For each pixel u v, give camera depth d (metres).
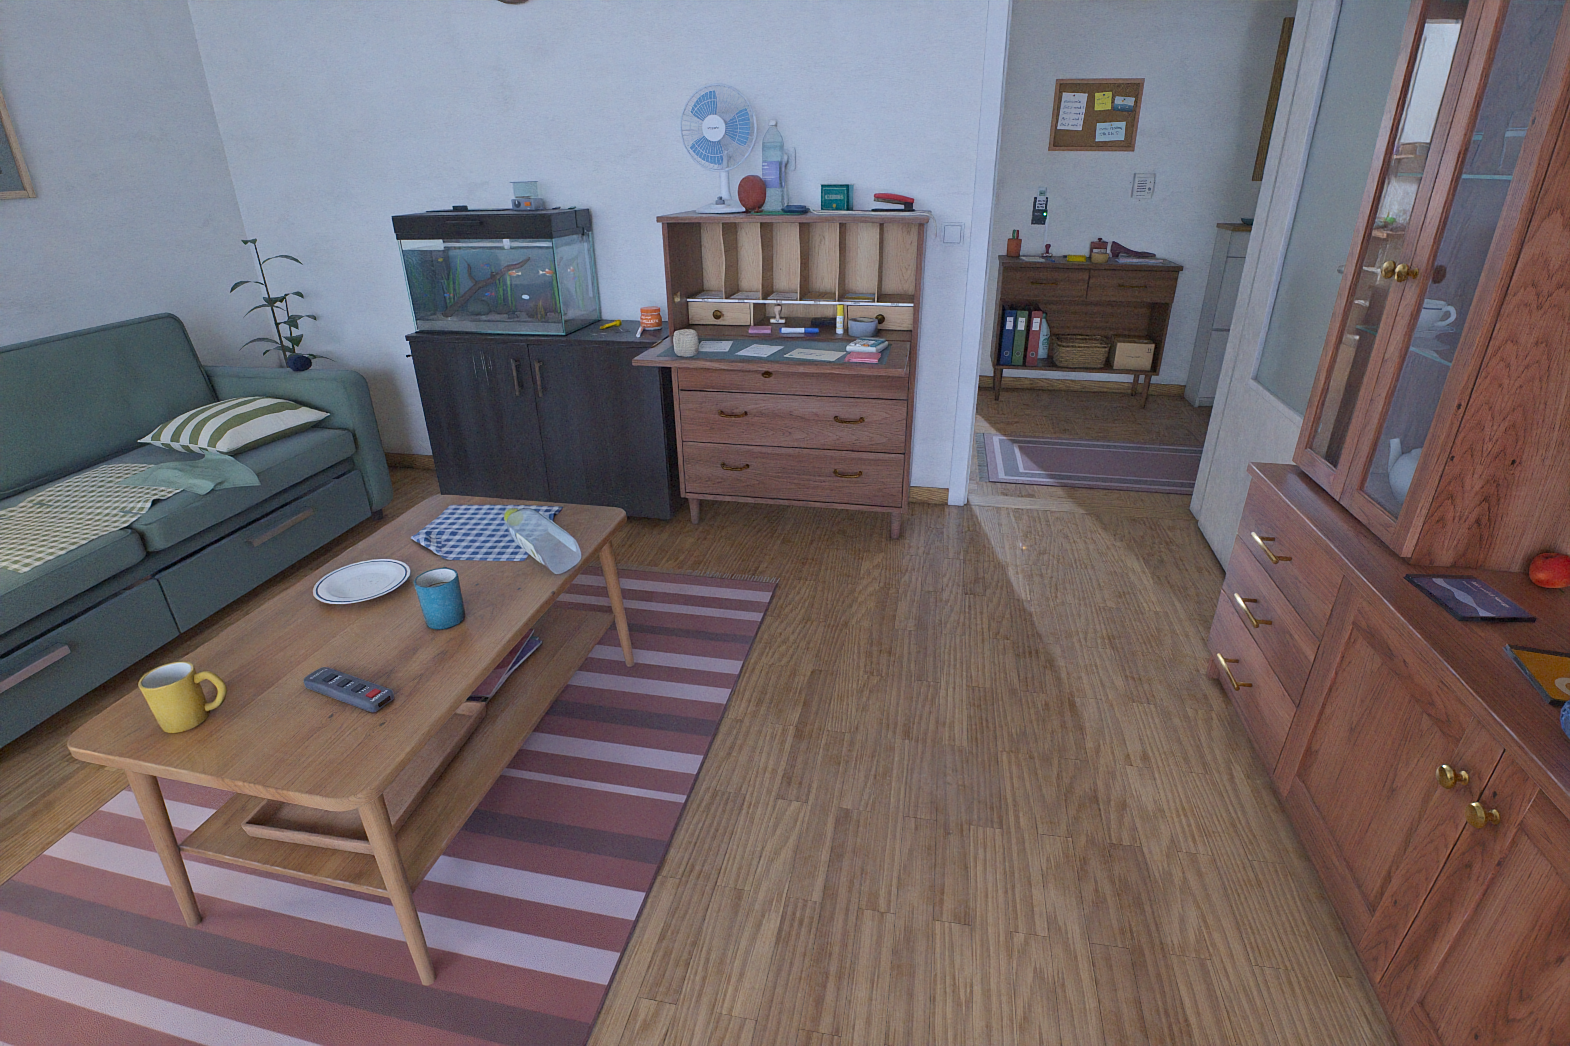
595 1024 1.220
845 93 2.568
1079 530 2.887
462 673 1.317
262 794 1.074
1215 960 1.303
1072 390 4.681
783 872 1.494
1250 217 4.107
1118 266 3.992
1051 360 4.487
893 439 2.648
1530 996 0.867
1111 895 1.432
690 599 2.441
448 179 2.959
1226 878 1.459
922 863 1.509
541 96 2.760
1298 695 1.503
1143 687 2.012
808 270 2.811
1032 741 1.829
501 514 1.926
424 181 2.980
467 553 1.731
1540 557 1.244
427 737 1.186
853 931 1.373
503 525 1.867
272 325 3.399
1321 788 1.399
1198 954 1.315
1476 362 1.177
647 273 2.966
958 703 1.964
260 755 1.128
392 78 2.833
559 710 1.942
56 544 1.877
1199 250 4.227
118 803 1.639
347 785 1.073
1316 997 1.234
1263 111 3.887
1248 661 1.750
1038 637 2.234
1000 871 1.488
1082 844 1.544
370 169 3.002
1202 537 2.823
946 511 3.057
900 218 2.325
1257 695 1.688
